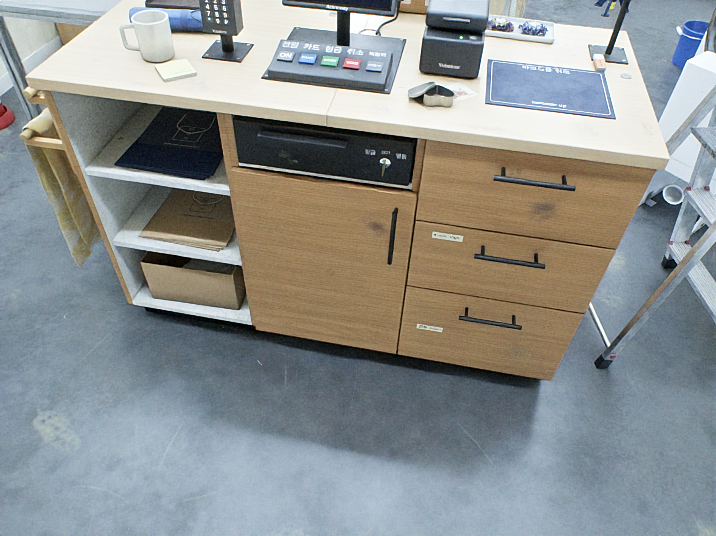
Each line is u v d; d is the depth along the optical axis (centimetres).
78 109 143.5
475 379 180.3
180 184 147.0
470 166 122.8
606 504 153.3
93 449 160.3
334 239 146.2
